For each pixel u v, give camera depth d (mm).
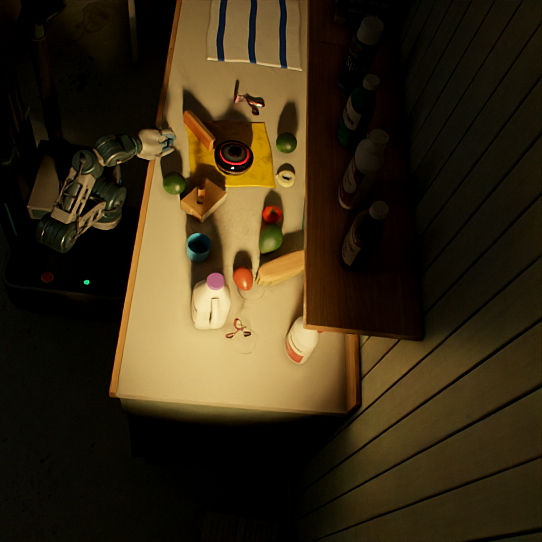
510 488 899
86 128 3146
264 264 1823
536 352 875
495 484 941
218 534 2106
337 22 1706
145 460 2372
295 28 2445
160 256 1848
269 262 1828
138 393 1636
